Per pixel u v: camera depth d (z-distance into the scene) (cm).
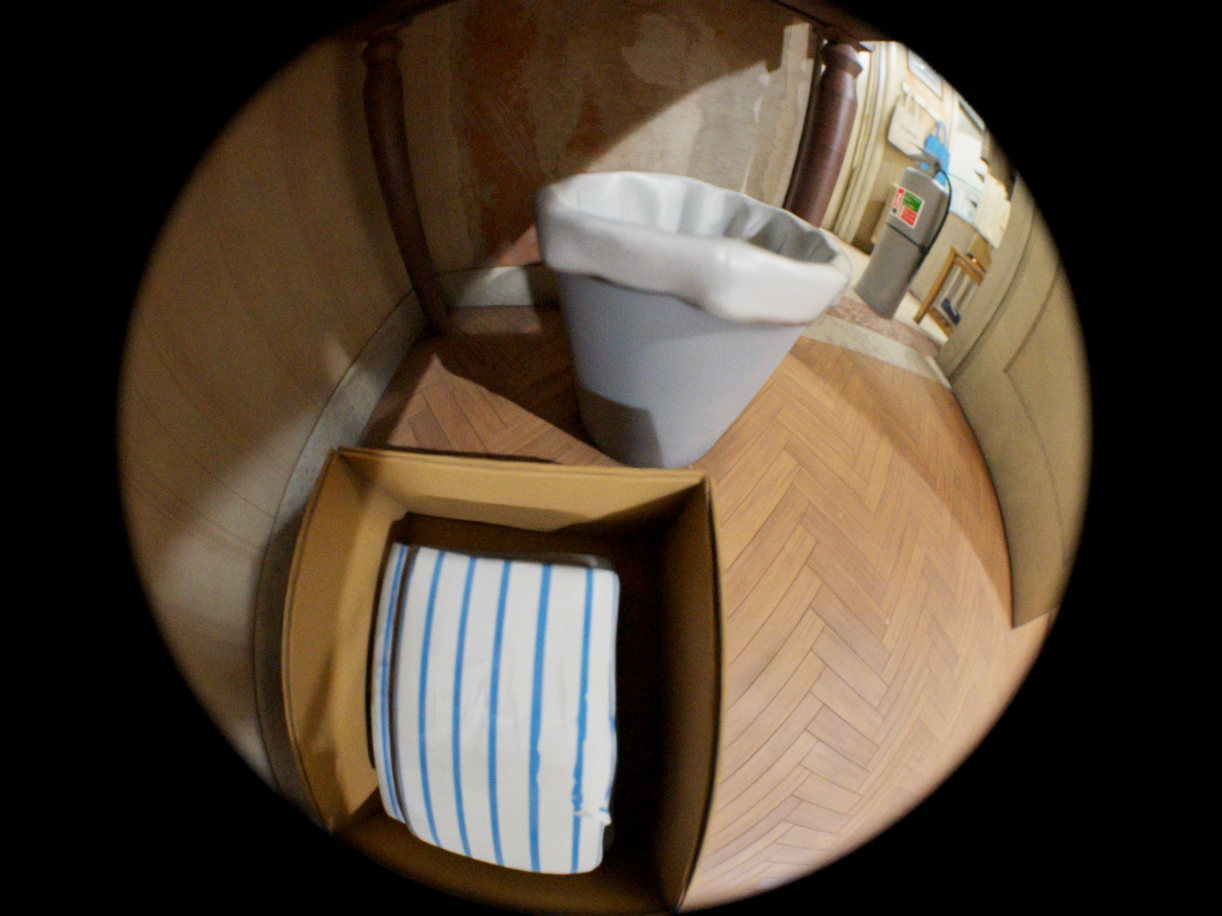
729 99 21.4
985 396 38.4
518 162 33.2
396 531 25.5
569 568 18.3
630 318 17.9
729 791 13.4
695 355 18.7
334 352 30.6
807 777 11.9
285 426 22.9
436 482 20.1
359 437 37.3
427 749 9.2
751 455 38.5
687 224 29.1
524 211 40.7
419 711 10.9
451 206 38.6
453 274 49.9
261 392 18.5
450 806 6.2
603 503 21.4
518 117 26.4
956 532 28.9
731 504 34.4
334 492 17.1
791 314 14.0
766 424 41.6
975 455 40.1
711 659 12.1
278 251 15.5
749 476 36.6
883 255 61.5
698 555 16.8
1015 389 24.4
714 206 26.6
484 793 7.8
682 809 7.4
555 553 21.8
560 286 21.6
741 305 13.1
